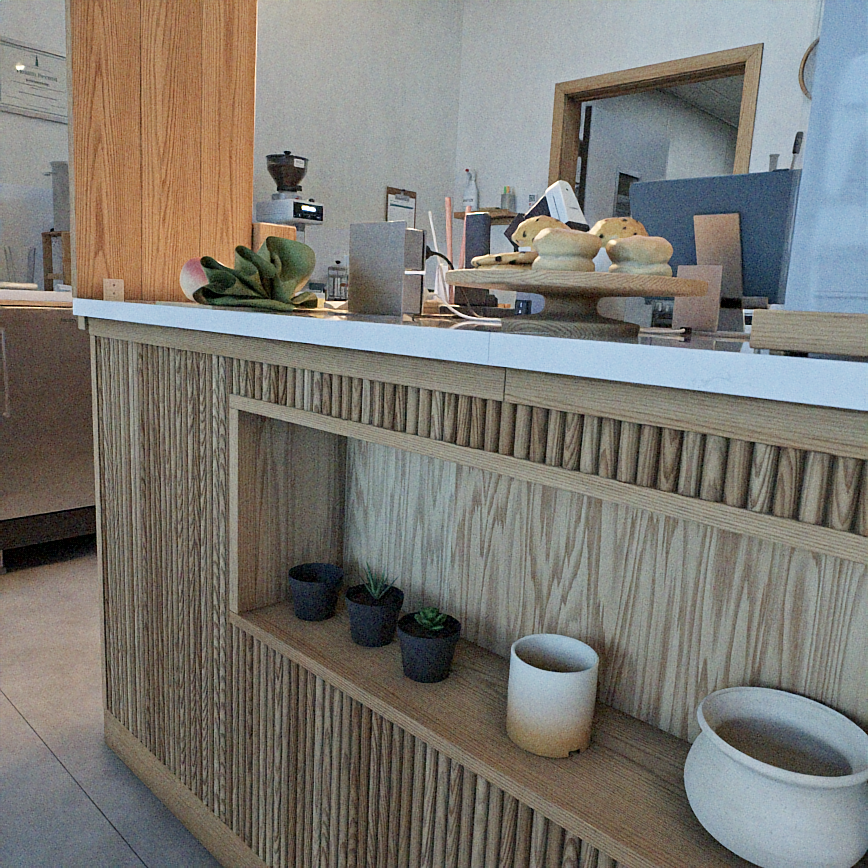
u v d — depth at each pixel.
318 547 1.205
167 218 1.493
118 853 1.245
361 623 1.019
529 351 0.657
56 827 1.297
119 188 1.414
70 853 1.239
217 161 1.547
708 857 0.661
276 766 1.078
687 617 0.825
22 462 2.312
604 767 0.783
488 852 0.794
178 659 1.273
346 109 3.762
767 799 0.624
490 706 0.891
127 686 1.439
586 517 0.905
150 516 1.296
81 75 1.329
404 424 0.828
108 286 1.433
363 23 3.754
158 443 1.246
